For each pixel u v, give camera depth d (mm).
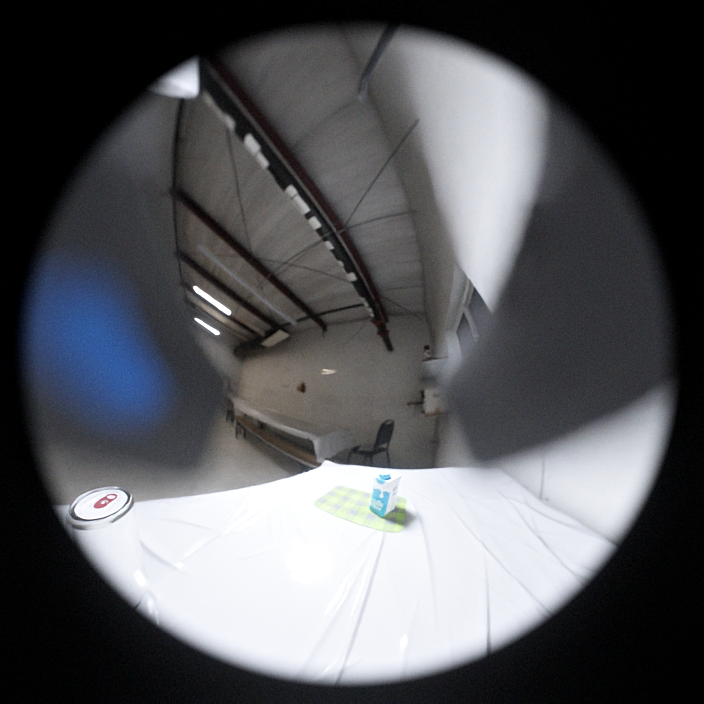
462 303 720
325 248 1446
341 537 88
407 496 219
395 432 1757
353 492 274
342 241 1337
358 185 583
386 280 1874
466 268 389
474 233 208
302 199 398
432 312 1737
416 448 1480
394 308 2454
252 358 5111
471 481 170
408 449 1531
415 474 344
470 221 187
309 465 911
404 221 896
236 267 1570
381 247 1331
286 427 1284
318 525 116
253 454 1269
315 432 1308
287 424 1402
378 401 2109
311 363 3139
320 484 309
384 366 2314
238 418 1732
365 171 427
